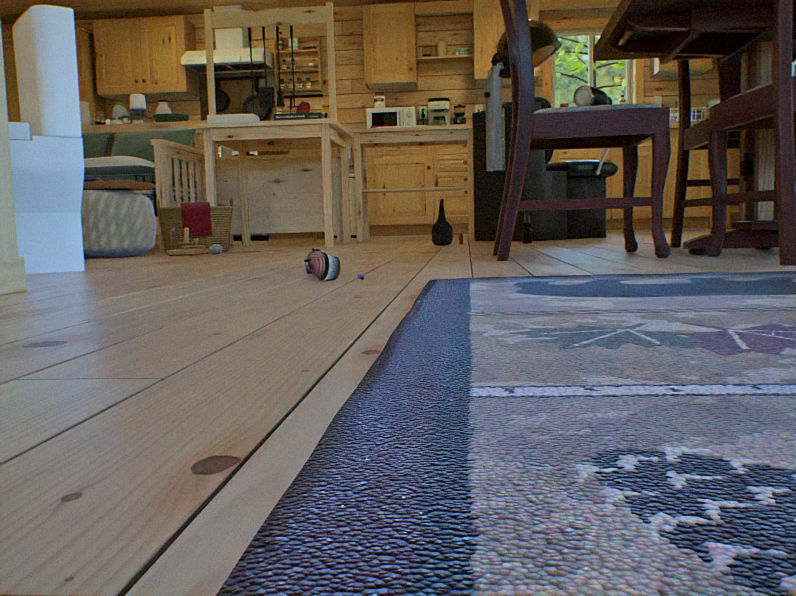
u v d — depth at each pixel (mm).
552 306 1005
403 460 370
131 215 3531
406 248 3759
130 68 7150
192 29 7299
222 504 348
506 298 1124
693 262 2034
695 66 6711
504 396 499
